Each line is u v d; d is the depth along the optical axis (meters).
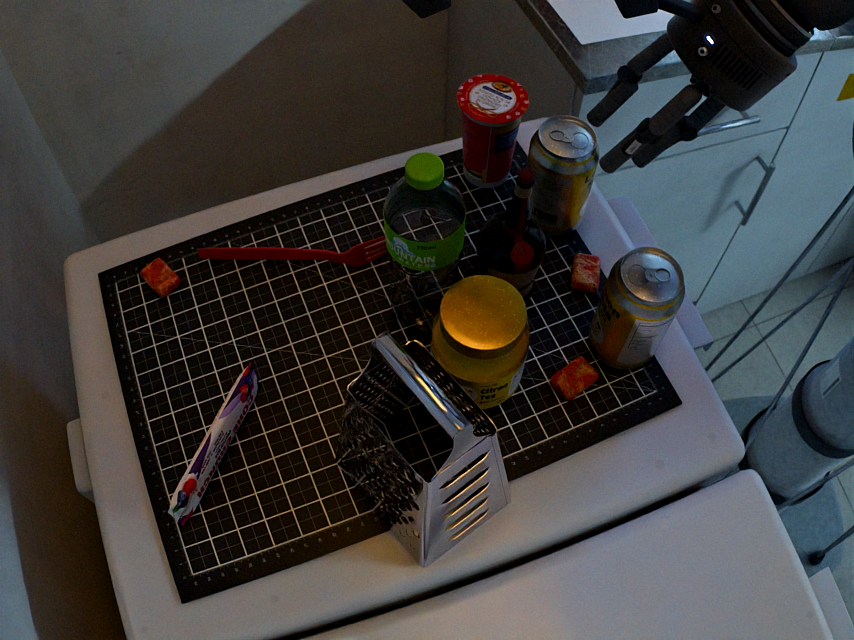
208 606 0.580
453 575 0.603
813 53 1.005
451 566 0.603
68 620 0.708
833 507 1.329
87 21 1.059
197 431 0.656
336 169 1.597
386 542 0.612
